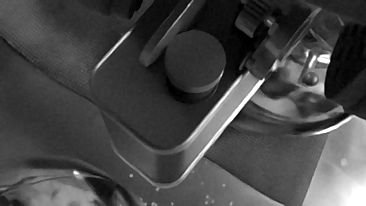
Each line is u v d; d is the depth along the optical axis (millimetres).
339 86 95
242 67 87
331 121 280
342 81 94
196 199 310
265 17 81
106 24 299
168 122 84
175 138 84
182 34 79
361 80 90
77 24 294
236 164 316
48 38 289
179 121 84
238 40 88
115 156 298
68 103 292
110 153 297
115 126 93
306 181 329
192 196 309
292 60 264
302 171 329
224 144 314
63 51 291
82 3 98
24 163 192
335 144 338
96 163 295
